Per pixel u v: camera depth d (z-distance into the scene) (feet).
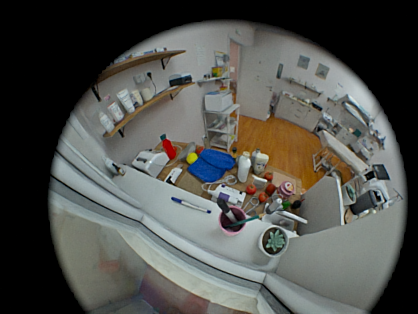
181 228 1.052
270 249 0.802
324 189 1.287
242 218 0.925
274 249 0.750
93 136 0.767
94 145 0.723
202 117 4.172
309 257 0.539
